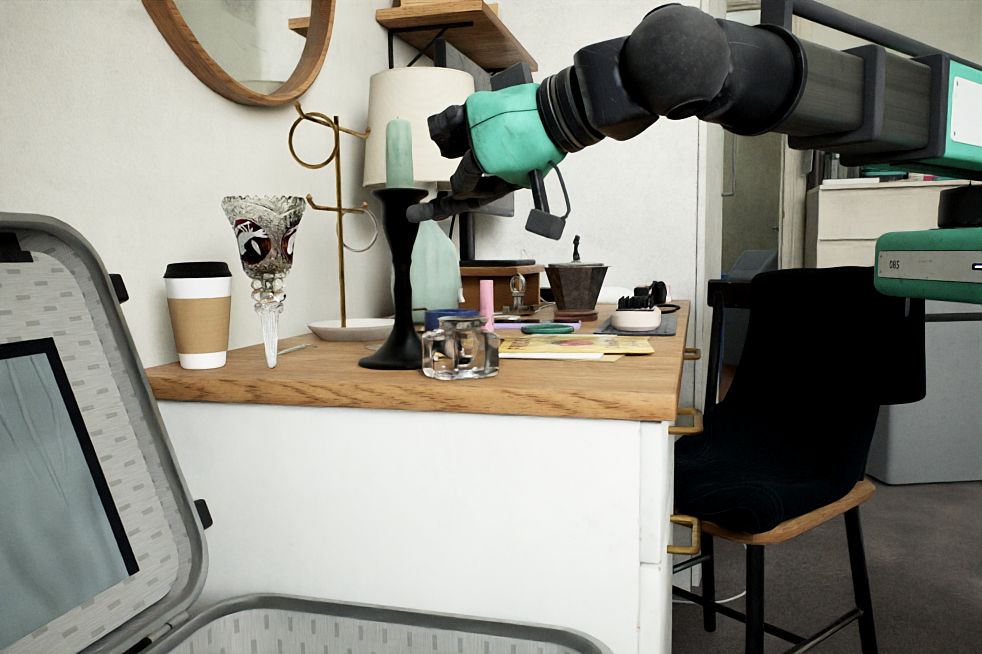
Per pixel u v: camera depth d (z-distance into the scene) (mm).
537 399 647
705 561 1675
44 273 644
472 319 705
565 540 667
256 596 665
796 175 3582
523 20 1886
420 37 1531
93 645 590
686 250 1844
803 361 1434
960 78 743
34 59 693
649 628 658
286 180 1120
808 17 645
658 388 640
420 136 1149
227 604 654
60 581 561
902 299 1351
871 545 2238
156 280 854
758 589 1181
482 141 572
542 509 669
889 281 1060
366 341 1014
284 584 747
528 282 1663
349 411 708
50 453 589
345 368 777
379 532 713
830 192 3209
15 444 564
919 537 2294
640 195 1858
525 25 1886
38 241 659
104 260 778
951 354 2729
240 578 759
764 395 1473
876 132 655
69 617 559
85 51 750
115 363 682
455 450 685
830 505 1252
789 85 571
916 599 1891
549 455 662
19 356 592
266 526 745
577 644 590
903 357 1413
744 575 2046
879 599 1894
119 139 796
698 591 1954
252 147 1034
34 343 608
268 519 744
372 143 1187
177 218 887
